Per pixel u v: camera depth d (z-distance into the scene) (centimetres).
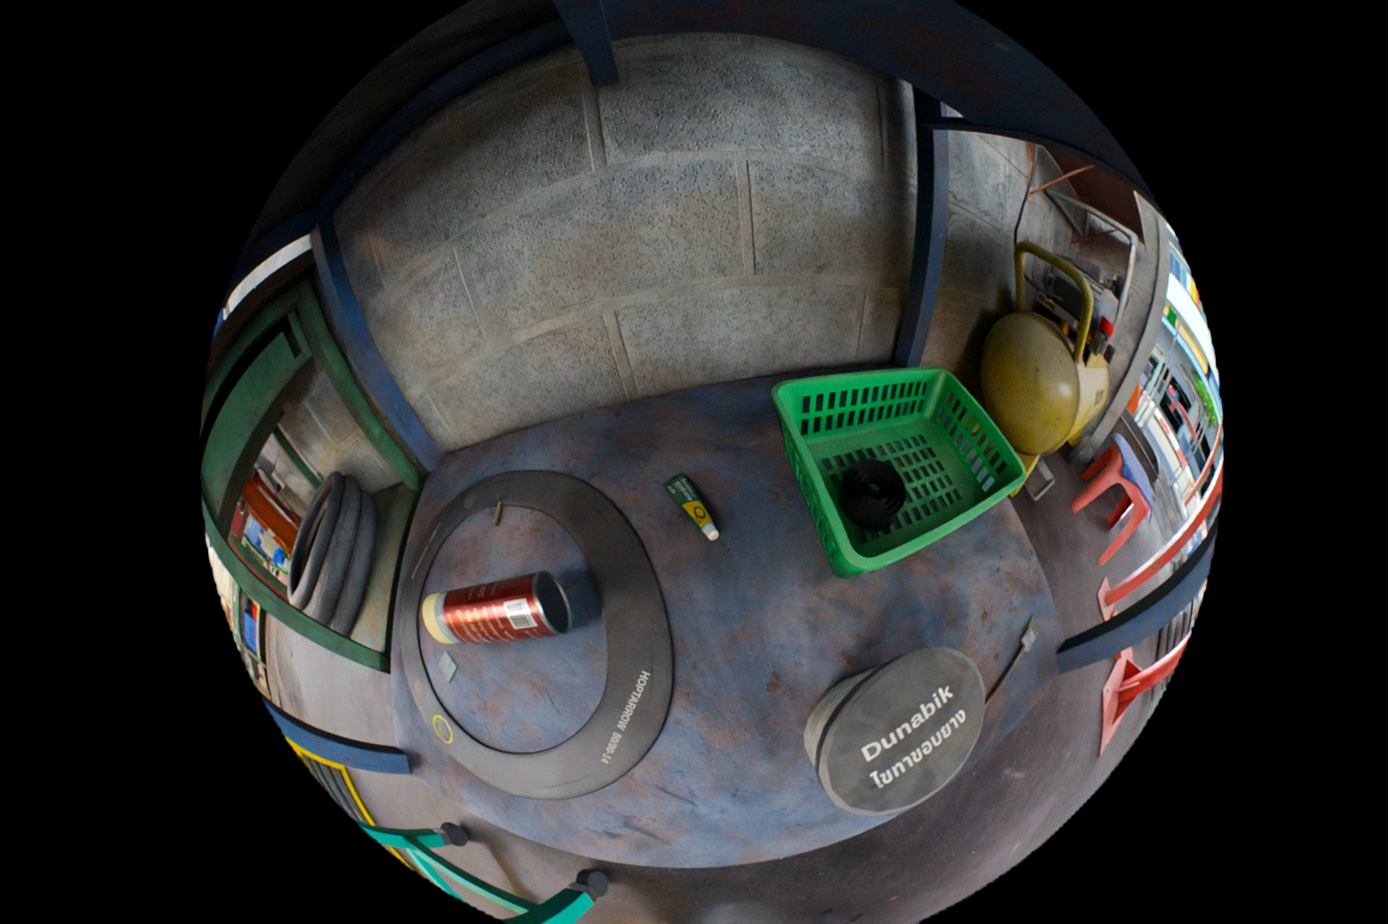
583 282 34.2
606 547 31.1
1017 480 20.4
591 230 28.9
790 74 12.0
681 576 29.1
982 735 9.2
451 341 32.7
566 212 25.7
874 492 32.6
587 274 33.5
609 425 44.5
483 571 29.2
